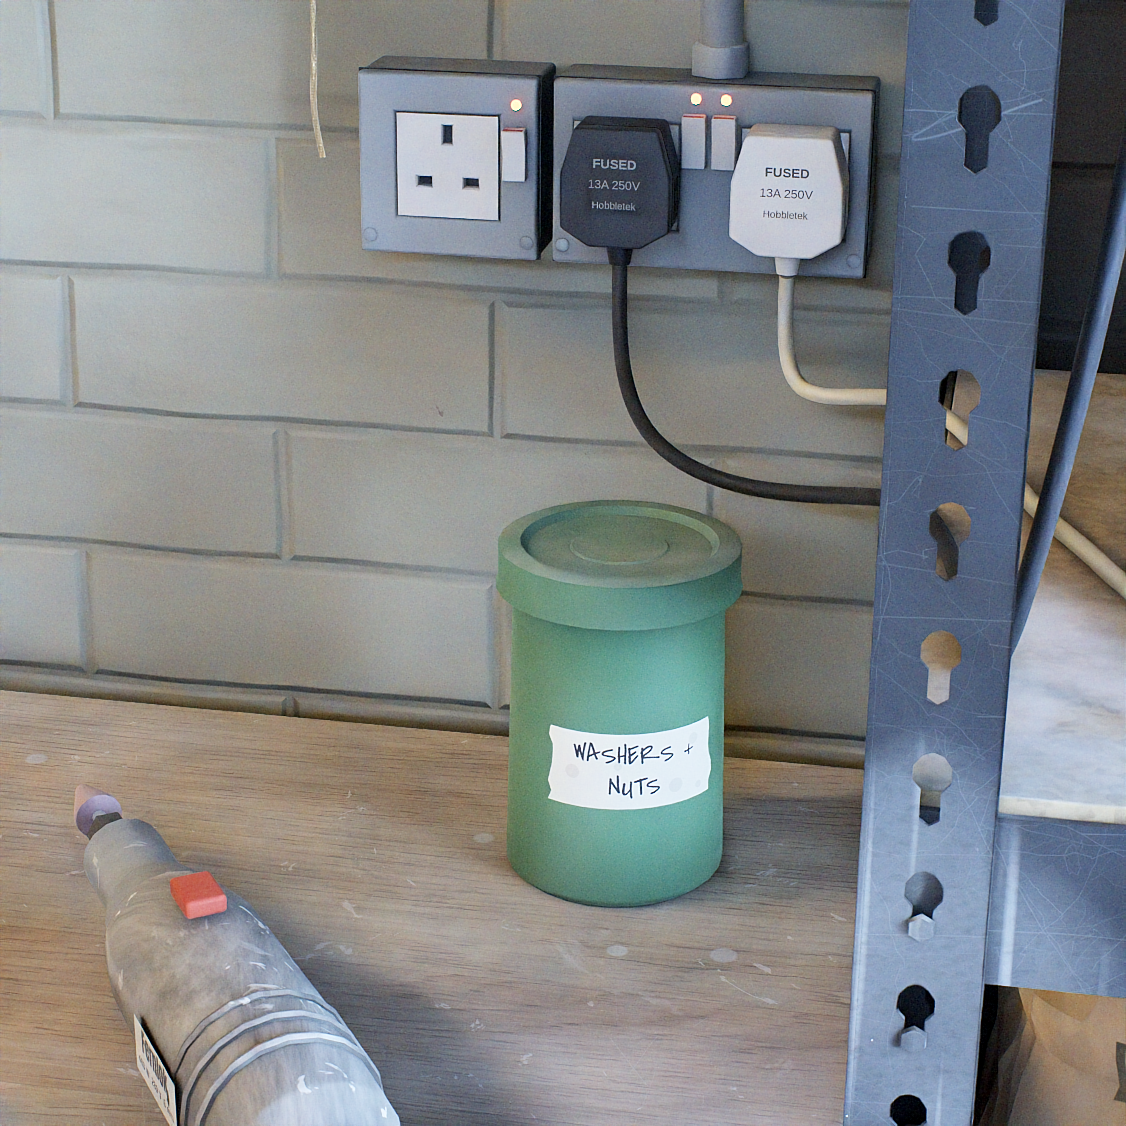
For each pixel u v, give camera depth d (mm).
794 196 1083
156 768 1161
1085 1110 1007
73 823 1108
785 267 1108
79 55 1199
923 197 643
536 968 994
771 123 1102
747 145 1078
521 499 1239
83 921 1026
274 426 1251
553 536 1037
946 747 698
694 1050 939
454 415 1230
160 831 1102
